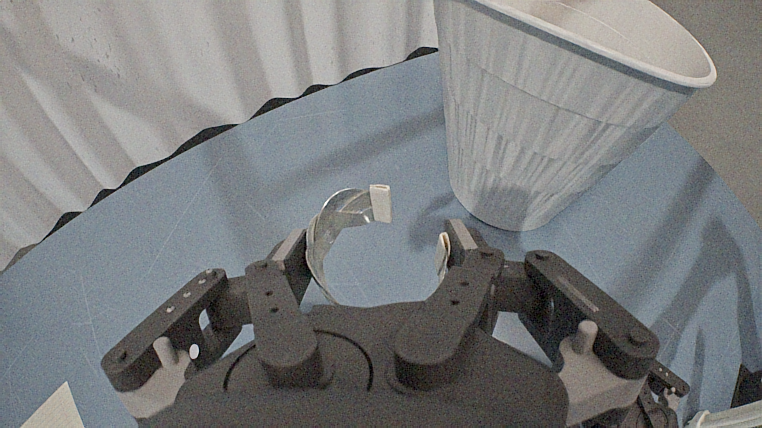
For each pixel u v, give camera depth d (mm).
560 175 266
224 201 429
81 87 319
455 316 69
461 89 264
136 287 356
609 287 354
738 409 165
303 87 552
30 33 206
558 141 228
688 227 400
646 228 401
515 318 341
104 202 432
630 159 479
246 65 462
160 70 387
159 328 76
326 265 379
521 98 214
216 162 470
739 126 1002
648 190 441
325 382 59
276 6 405
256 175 454
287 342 61
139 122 409
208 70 425
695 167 478
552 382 53
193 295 93
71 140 348
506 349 65
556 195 302
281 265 120
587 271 368
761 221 1018
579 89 177
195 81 434
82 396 266
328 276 371
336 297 358
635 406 176
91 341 309
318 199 430
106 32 285
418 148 479
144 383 64
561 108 199
